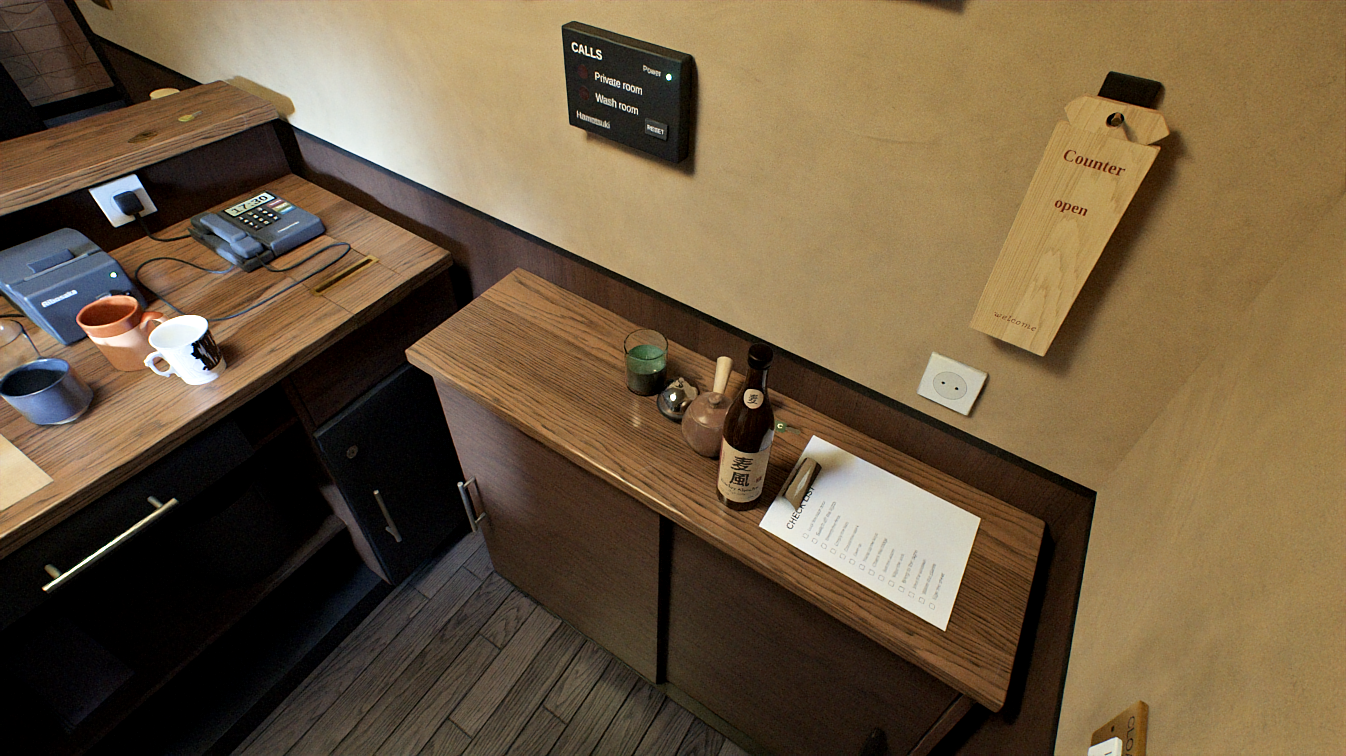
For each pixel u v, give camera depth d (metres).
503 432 1.238
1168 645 0.567
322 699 1.624
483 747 1.568
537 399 1.154
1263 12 0.585
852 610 0.911
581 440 1.096
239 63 1.580
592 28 0.958
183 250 1.396
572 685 1.680
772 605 1.103
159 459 1.062
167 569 1.504
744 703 1.415
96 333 1.083
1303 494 0.478
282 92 1.549
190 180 1.457
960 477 1.080
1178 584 0.596
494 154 1.258
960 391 0.972
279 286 1.331
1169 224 0.712
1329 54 0.579
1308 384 0.535
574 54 0.977
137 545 1.542
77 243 1.197
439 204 1.457
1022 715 0.852
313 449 1.375
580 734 1.601
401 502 1.631
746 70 0.878
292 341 1.222
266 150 1.571
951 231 0.850
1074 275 0.759
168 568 1.506
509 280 1.386
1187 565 0.595
